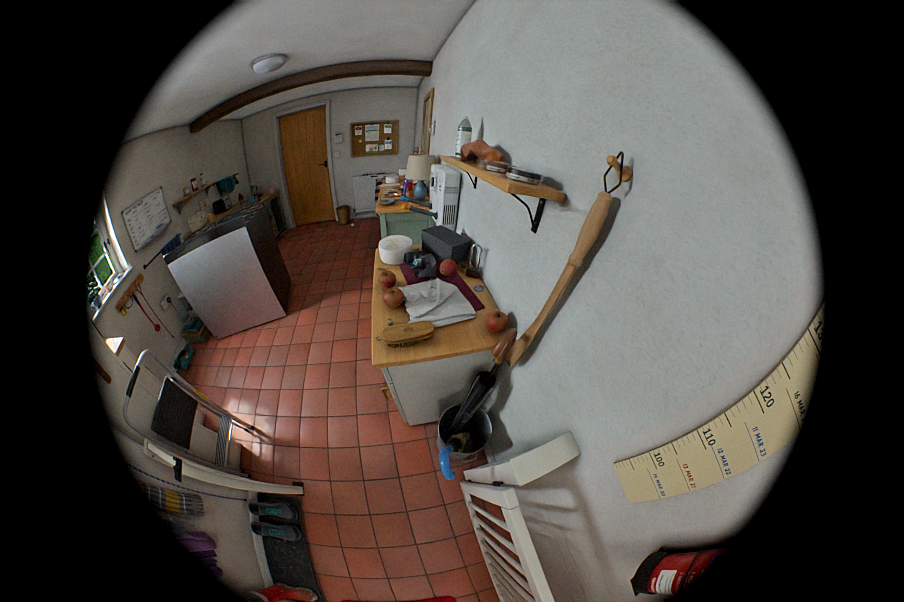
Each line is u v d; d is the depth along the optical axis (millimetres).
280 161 2053
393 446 939
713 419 92
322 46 542
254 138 1581
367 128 2246
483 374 688
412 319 621
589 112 230
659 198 175
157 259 523
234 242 888
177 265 588
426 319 621
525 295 558
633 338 251
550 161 370
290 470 668
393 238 892
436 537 574
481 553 506
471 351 591
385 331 545
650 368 216
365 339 1460
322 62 784
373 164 2678
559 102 281
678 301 173
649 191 187
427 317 628
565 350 416
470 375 729
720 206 90
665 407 178
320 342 1371
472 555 498
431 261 805
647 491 148
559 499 378
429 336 573
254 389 951
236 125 1195
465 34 507
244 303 1161
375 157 2611
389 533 557
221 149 1111
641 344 235
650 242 207
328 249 2375
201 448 316
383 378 1251
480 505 727
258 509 370
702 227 123
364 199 2908
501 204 614
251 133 1497
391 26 514
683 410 146
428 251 931
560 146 329
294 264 2077
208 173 1035
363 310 1674
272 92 828
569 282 391
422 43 789
